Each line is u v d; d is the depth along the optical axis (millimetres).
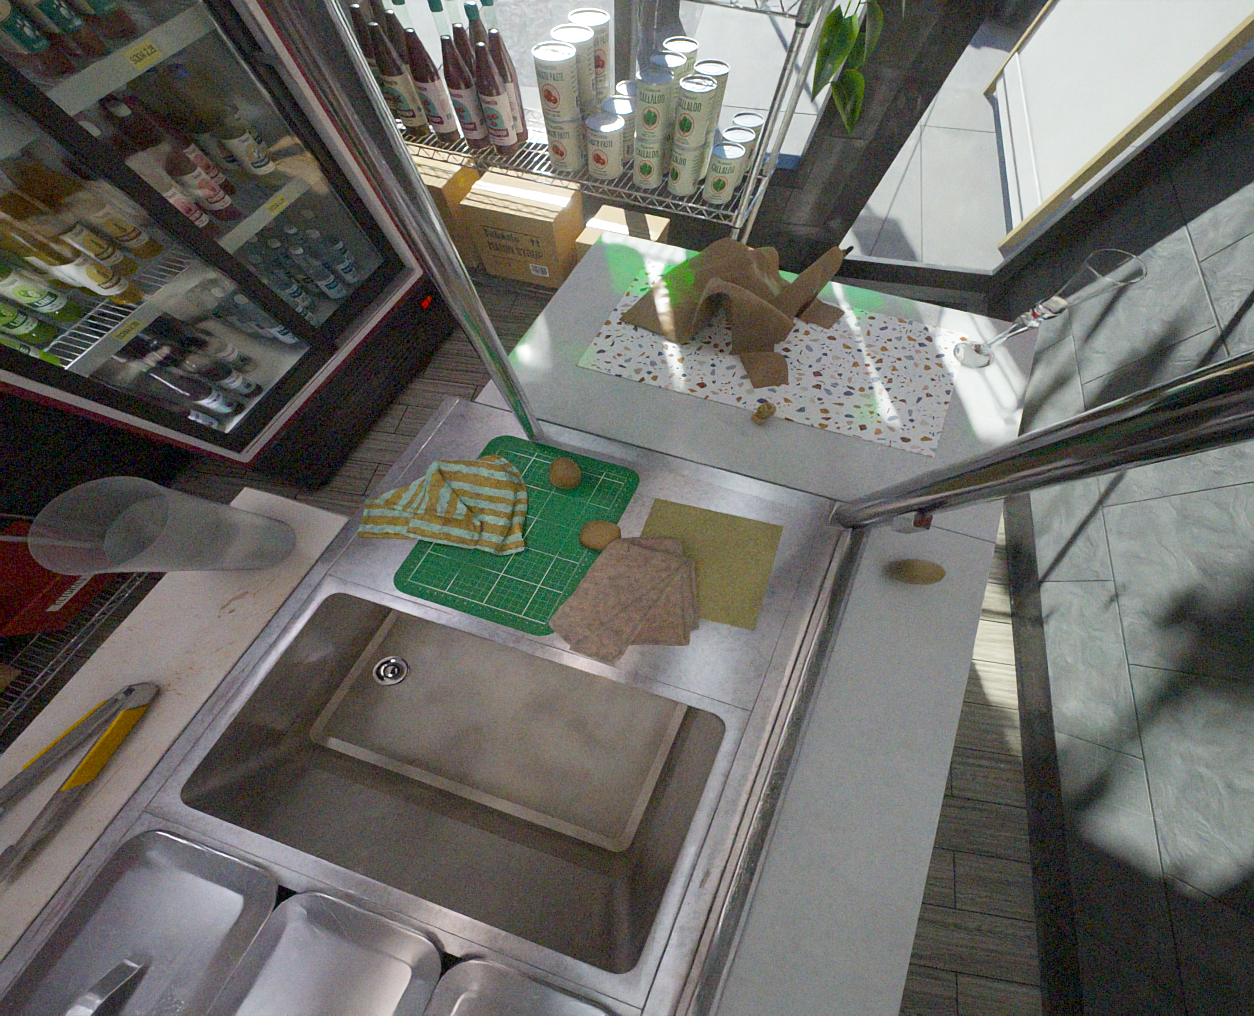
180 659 415
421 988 329
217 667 413
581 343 557
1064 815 1064
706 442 507
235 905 343
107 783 378
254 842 364
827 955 342
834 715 404
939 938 1045
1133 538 1063
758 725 400
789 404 525
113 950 333
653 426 514
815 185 1382
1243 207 1006
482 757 526
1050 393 1392
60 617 1104
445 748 529
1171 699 920
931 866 1096
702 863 363
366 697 549
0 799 365
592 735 536
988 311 1756
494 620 429
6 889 351
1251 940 742
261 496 476
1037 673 1211
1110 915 933
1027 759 1178
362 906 350
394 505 455
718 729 419
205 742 390
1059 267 1477
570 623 412
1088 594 1133
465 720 541
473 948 341
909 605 442
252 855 361
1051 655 1188
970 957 1033
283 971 330
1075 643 1135
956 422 521
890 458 502
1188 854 840
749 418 519
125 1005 322
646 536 461
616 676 414
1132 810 939
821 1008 331
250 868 354
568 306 579
